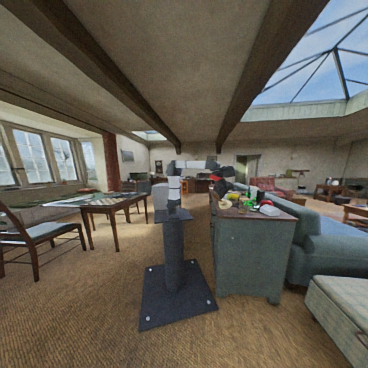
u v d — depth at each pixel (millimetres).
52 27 846
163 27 1011
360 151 4225
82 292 952
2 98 1500
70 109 2225
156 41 1120
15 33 1046
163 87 1739
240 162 7026
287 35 891
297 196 3333
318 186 3706
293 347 648
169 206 807
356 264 798
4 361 609
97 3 863
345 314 569
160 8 892
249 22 981
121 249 1471
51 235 1145
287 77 2200
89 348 651
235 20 967
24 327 741
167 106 2254
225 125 2752
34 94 1759
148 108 2158
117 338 689
